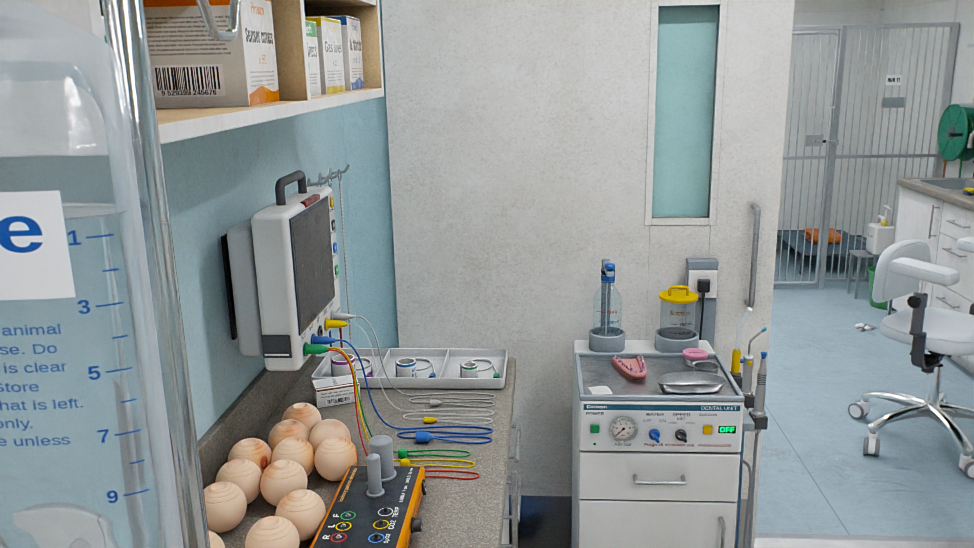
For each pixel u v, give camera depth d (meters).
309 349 1.501
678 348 2.243
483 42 2.316
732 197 2.381
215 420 1.499
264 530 1.187
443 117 2.379
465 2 2.291
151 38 1.089
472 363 1.928
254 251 1.430
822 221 5.683
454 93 2.359
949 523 2.890
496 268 2.487
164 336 0.408
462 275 2.500
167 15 1.081
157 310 0.404
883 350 4.594
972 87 5.172
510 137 2.381
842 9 6.544
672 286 2.258
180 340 0.415
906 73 6.111
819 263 5.767
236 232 1.443
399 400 1.816
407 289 2.524
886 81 5.447
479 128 2.380
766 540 2.809
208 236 1.470
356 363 2.037
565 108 2.348
